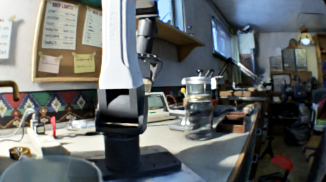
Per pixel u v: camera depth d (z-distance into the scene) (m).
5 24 0.362
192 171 0.263
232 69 2.937
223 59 2.358
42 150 0.287
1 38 0.359
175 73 1.248
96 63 0.700
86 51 0.656
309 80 2.117
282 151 1.889
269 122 2.760
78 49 0.624
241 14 2.467
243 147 0.366
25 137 0.408
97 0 0.641
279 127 2.673
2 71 0.378
